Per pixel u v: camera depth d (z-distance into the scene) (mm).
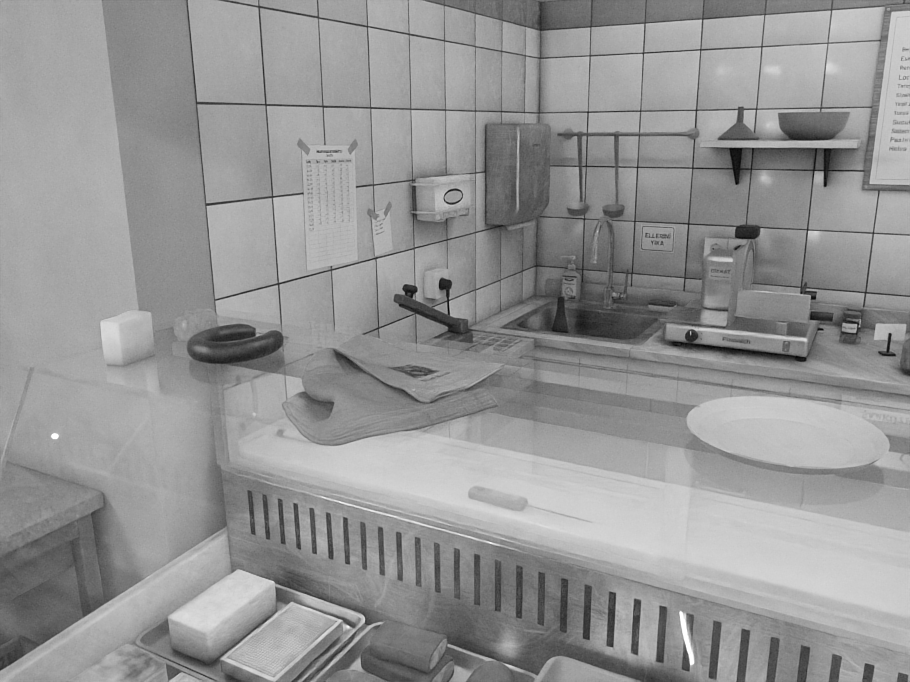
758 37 2573
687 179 2789
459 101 2440
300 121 1799
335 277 1986
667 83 2745
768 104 2606
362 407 912
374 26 2006
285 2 1710
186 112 1510
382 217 2138
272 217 1754
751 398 962
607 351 2431
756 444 860
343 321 2038
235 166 1637
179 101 1492
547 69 2941
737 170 2650
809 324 2372
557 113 2963
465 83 2460
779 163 2632
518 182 2603
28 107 1481
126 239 1435
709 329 2349
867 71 2448
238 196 1654
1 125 1534
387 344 1245
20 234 1587
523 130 2582
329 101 1882
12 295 1651
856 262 2590
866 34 2427
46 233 1545
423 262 2363
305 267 1876
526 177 2649
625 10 2756
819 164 2574
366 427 900
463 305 2629
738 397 962
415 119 2229
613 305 2905
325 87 1863
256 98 1667
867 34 2425
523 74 2830
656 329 2607
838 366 2206
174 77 1475
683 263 2866
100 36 1344
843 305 2640
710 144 2490
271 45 1687
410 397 1015
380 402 940
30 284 1611
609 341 2475
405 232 2253
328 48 1856
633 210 2909
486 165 2641
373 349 1210
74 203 1483
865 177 2511
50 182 1502
